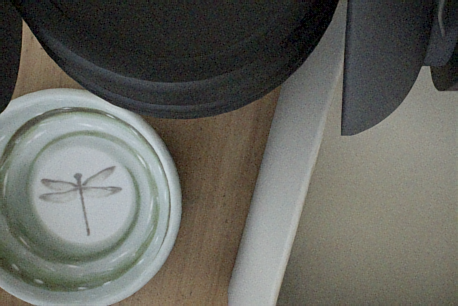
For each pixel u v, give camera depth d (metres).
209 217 0.167
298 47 0.060
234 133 0.163
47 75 0.158
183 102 0.061
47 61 0.157
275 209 0.111
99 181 0.155
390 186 0.165
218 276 0.170
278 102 0.157
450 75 0.055
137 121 0.138
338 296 0.170
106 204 0.156
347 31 0.081
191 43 0.055
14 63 0.079
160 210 0.151
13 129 0.144
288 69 0.063
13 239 0.153
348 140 0.162
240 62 0.054
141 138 0.144
